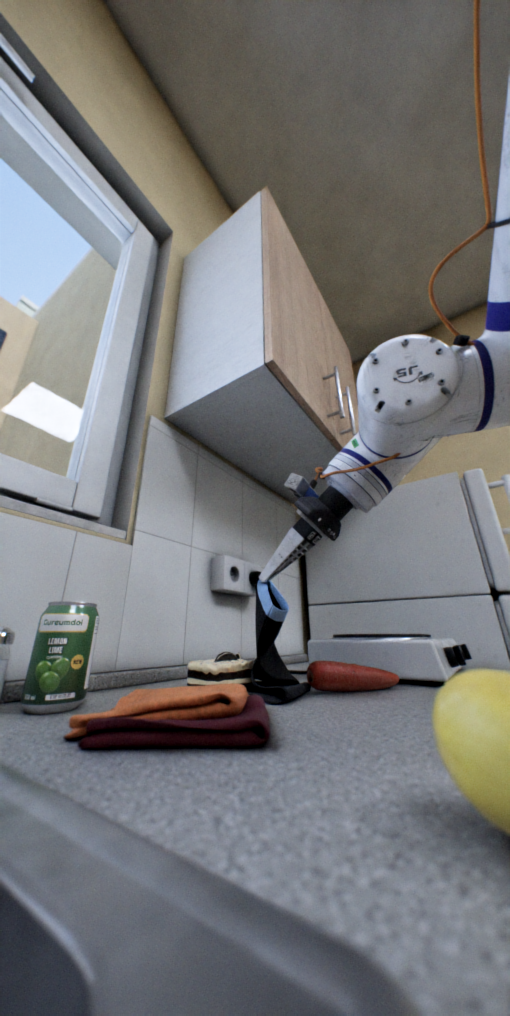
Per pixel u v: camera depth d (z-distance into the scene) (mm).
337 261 1637
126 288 831
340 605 1067
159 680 579
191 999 69
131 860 111
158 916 90
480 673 147
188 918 89
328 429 830
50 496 561
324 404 849
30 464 546
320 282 1734
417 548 987
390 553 1028
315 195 1392
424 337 334
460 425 353
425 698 420
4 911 102
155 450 723
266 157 1281
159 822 140
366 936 87
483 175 290
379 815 145
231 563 793
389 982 71
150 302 929
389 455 431
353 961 75
